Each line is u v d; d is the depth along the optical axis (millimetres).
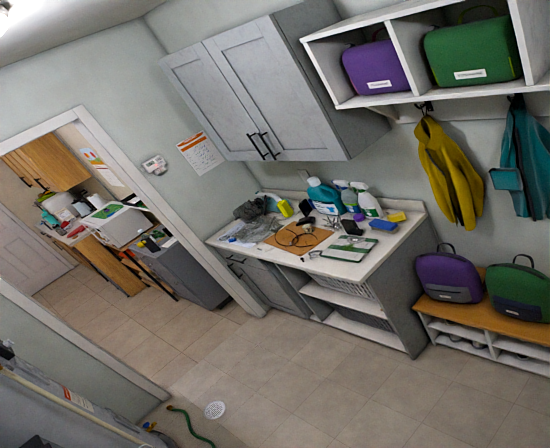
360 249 1903
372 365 2288
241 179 2715
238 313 3165
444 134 1515
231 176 2661
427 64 1187
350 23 1149
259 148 1900
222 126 1936
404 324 2060
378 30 1294
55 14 1181
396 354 2295
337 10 1418
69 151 3382
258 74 1500
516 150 1360
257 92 1588
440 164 1602
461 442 1720
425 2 987
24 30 1212
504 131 1382
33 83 1840
